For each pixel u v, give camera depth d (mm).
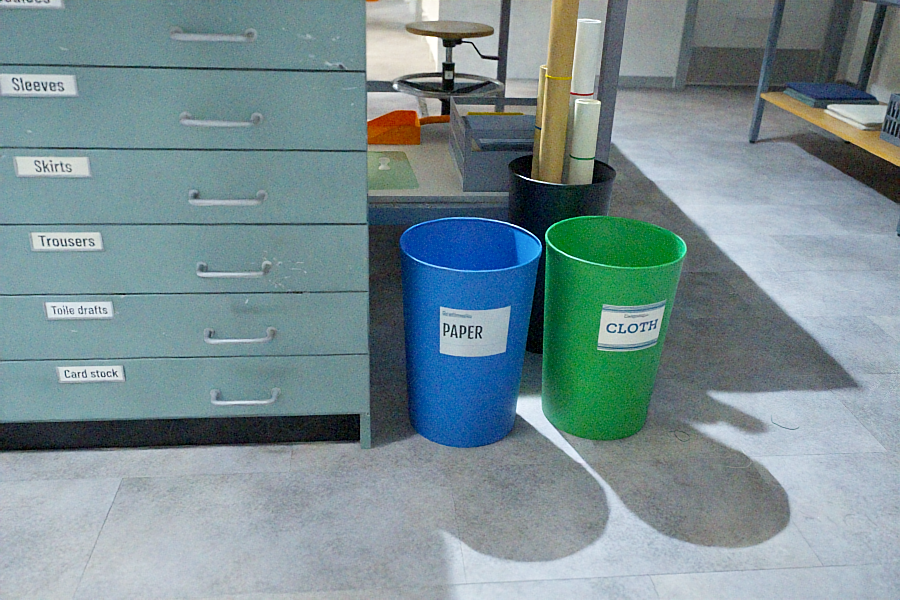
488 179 2186
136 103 1276
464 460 1610
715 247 2686
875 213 3057
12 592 1268
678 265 1547
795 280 2467
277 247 1404
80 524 1408
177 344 1466
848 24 5023
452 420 1615
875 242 2782
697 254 2625
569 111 1864
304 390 1535
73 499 1465
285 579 1313
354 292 1458
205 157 1324
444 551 1383
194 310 1440
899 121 2989
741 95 4953
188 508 1455
